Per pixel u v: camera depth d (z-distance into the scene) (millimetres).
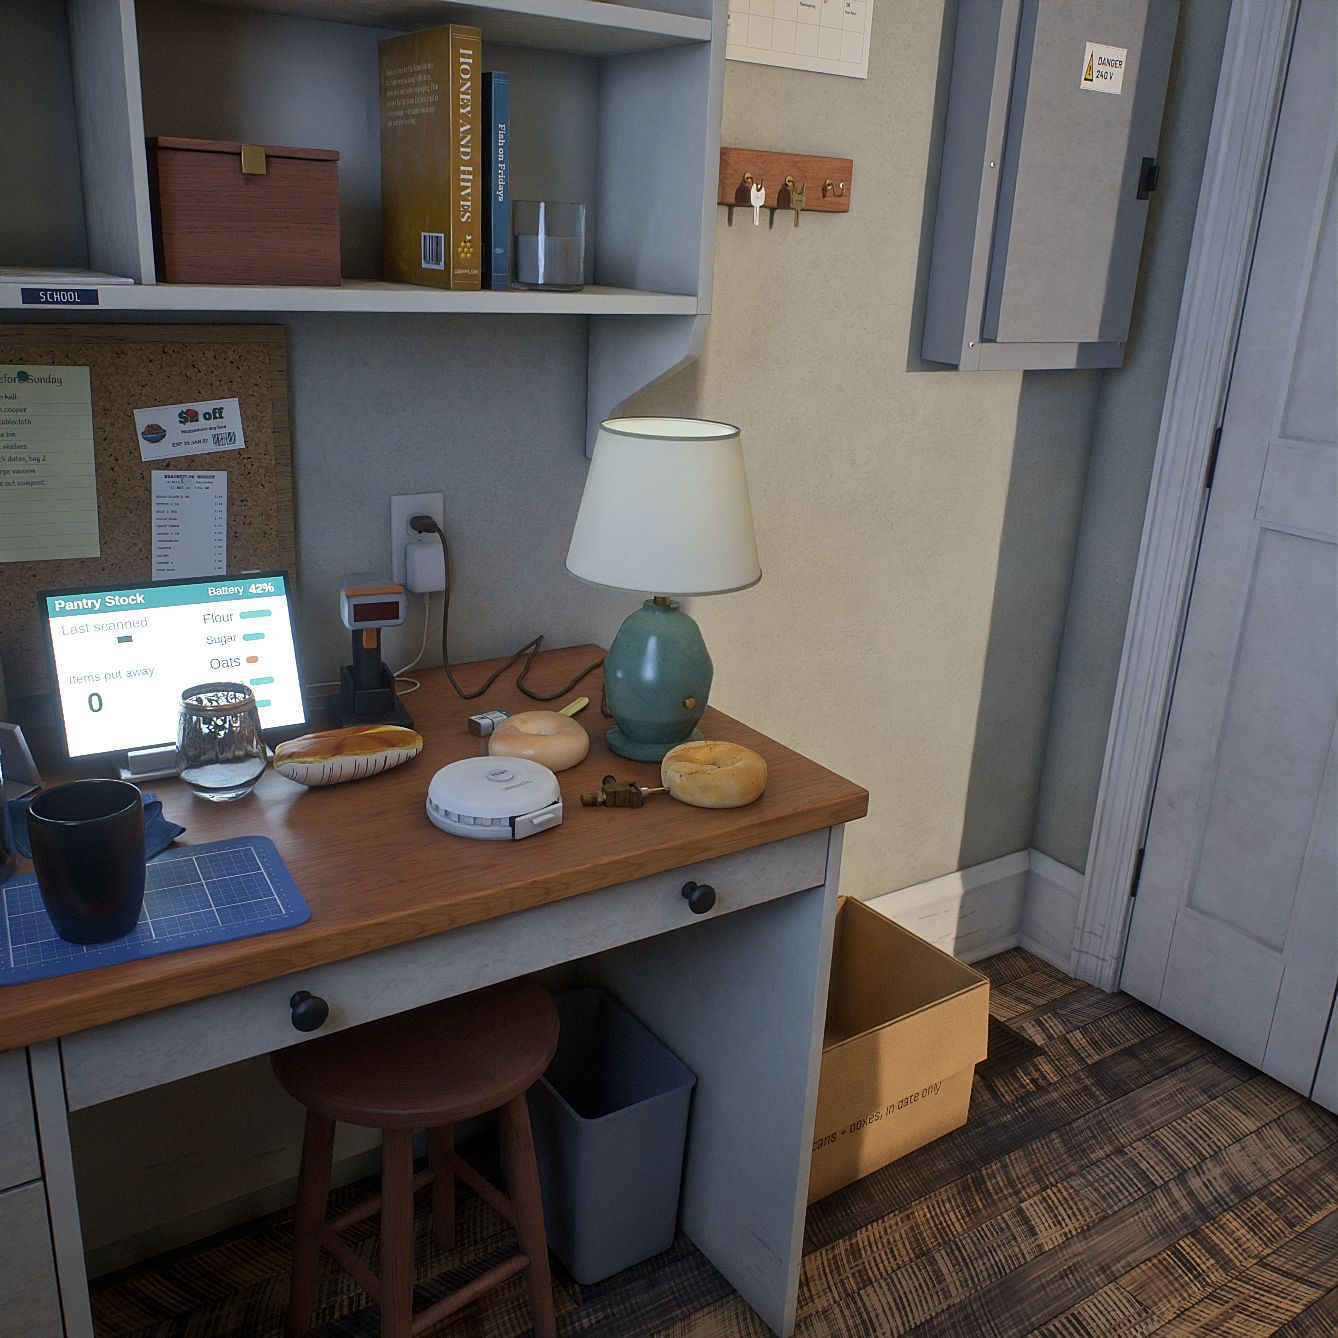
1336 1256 1799
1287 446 1989
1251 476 2044
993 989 2407
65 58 1241
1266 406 2007
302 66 1362
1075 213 1914
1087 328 2003
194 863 1131
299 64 1359
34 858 972
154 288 1133
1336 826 2010
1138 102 1920
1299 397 1974
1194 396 2087
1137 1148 1997
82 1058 986
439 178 1297
